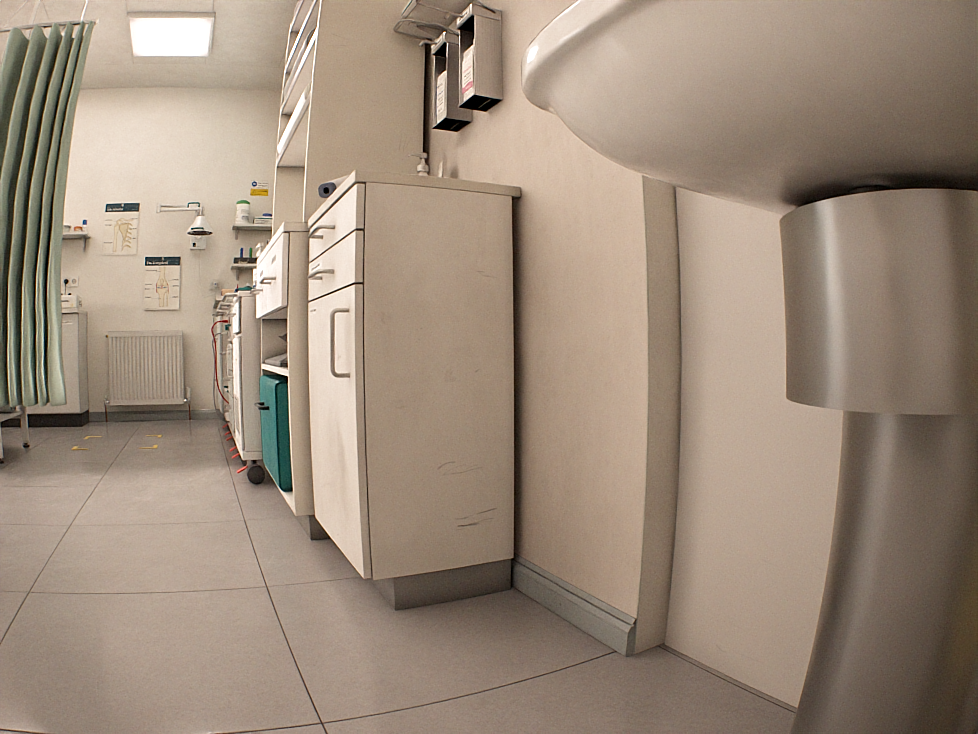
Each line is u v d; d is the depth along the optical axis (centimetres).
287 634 104.7
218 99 438.5
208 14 313.3
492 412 128.1
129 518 170.2
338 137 165.1
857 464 53.2
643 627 97.8
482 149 146.9
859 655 48.3
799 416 76.5
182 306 435.0
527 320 129.6
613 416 104.1
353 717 77.9
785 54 31.2
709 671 87.6
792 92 33.5
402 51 172.7
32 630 84.9
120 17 291.8
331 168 164.6
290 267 160.5
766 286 81.6
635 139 48.3
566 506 117.2
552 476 121.7
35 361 227.6
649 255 95.8
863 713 45.9
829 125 34.3
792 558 76.1
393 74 171.7
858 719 46.3
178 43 340.1
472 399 126.0
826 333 43.7
